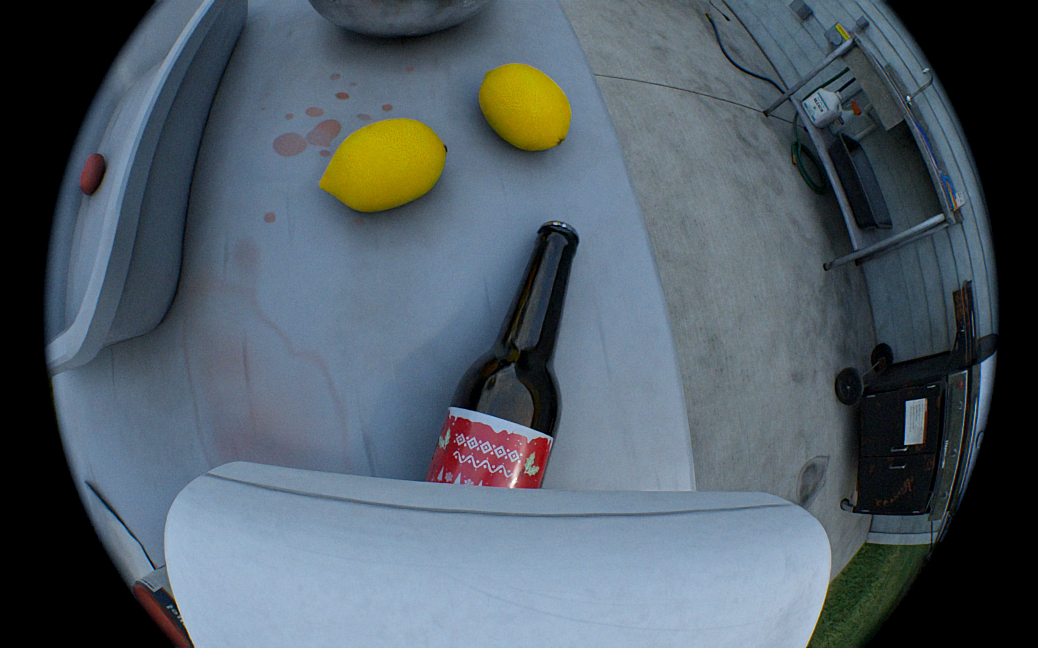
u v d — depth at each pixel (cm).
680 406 26.7
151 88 9.4
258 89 23.9
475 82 28.3
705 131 135.9
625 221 28.6
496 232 26.0
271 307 21.6
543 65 30.4
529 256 26.2
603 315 26.6
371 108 25.8
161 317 17.6
